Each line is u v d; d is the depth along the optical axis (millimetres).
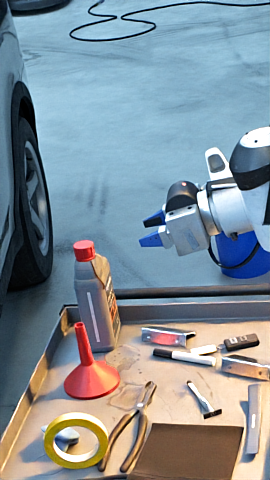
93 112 5918
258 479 1677
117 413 1886
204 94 5919
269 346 2006
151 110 5813
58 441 1800
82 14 7844
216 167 1493
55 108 6070
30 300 4117
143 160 5200
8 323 3984
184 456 1745
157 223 1569
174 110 5761
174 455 1751
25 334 3895
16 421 1869
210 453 1742
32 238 3901
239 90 5895
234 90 5907
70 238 4549
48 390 1981
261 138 1336
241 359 1941
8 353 3795
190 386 1915
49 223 4346
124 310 2147
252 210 1385
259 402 1833
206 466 1715
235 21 7109
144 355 2040
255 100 5719
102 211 4745
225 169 1486
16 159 3679
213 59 6452
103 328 2029
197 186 1538
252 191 1358
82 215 4738
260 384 1902
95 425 1711
